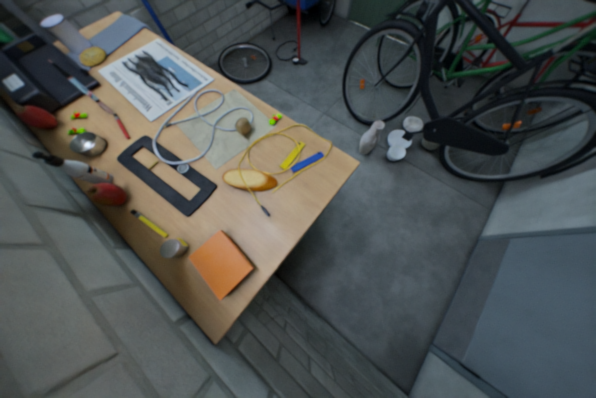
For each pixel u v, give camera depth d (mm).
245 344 373
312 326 793
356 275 1148
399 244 1213
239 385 281
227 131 472
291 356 461
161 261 358
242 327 416
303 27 2119
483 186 1356
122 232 381
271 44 2012
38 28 697
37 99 466
